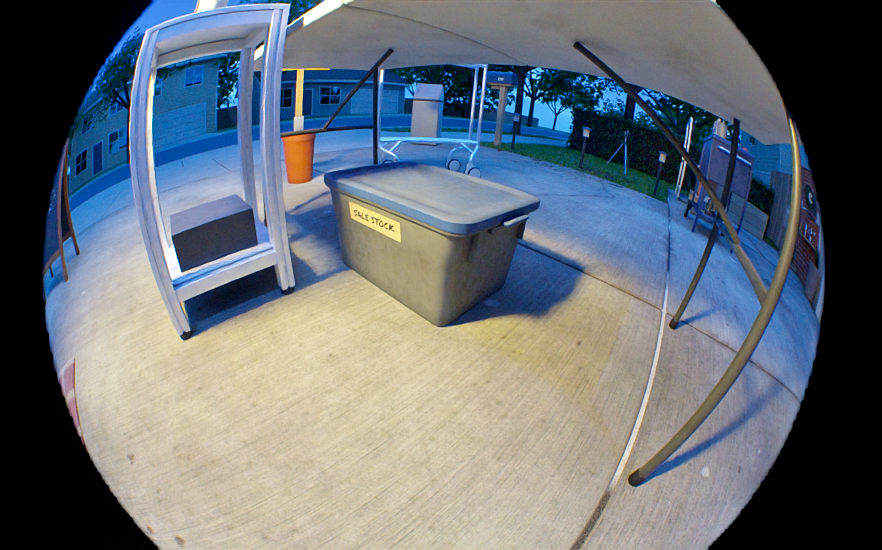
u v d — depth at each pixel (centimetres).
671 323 74.9
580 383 57.9
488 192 74.2
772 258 198.4
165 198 159.1
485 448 44.8
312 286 82.1
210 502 26.1
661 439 42.1
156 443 30.3
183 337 55.1
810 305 95.3
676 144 40.0
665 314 82.1
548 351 66.7
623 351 66.6
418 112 352.1
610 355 65.4
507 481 39.1
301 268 89.9
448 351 65.3
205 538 19.1
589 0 23.9
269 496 31.5
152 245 43.3
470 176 87.9
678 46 24.1
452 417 50.4
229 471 32.9
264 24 40.9
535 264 104.5
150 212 40.2
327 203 144.9
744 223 301.9
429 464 41.7
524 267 101.8
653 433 43.9
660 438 42.4
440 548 28.7
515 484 38.5
